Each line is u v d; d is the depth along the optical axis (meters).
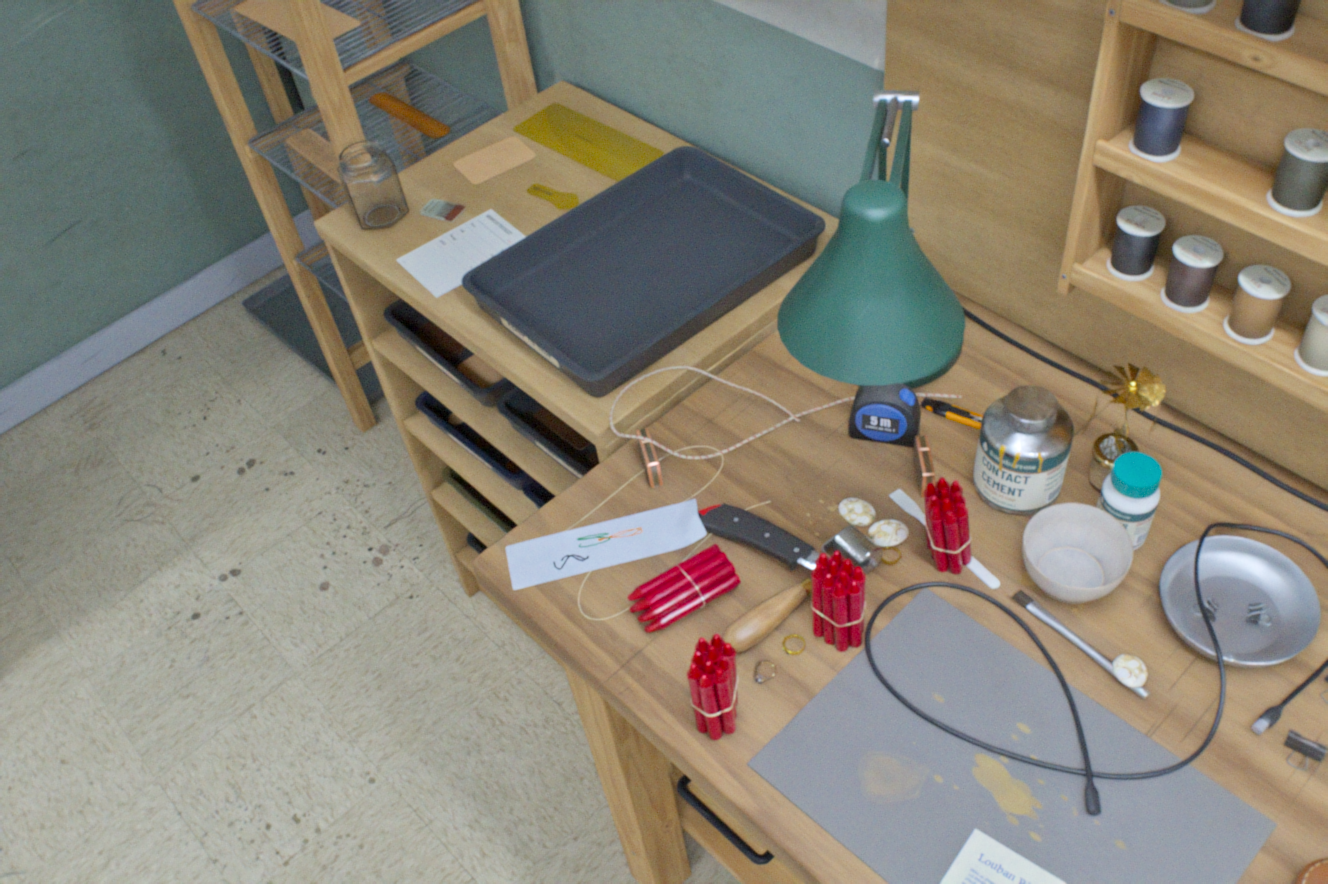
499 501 1.749
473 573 2.131
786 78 1.420
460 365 1.683
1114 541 1.096
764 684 1.068
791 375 1.326
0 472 2.624
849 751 1.013
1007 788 0.974
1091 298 1.232
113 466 2.597
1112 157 1.009
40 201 2.507
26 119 2.397
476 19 1.892
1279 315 1.061
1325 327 0.974
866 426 1.226
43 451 2.655
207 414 2.677
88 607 2.335
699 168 1.532
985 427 1.124
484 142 1.675
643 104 1.681
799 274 1.410
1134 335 1.216
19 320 2.611
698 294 1.399
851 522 1.176
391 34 2.156
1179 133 0.988
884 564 1.142
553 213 1.543
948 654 1.066
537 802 1.958
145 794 2.039
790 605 1.098
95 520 2.493
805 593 1.107
